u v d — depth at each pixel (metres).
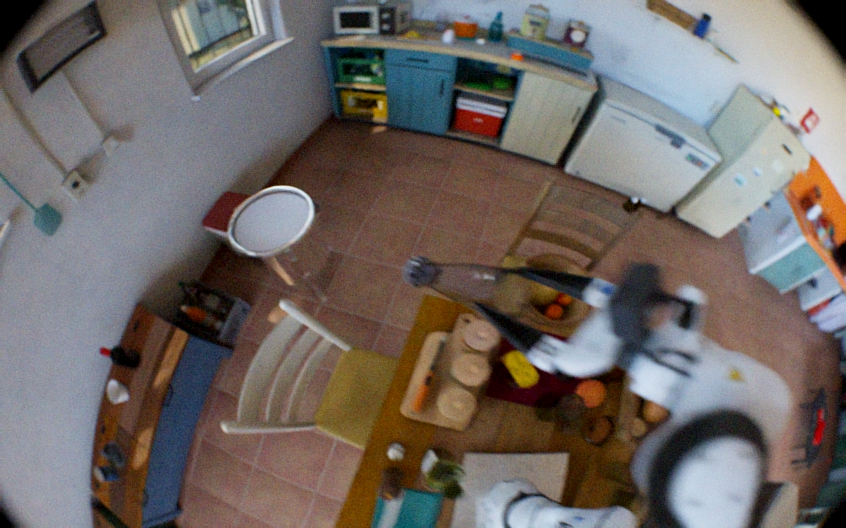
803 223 1.139
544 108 1.680
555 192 0.949
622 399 0.727
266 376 0.682
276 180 1.998
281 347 0.716
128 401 0.874
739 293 1.793
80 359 0.746
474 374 0.669
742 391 0.142
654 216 2.067
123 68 0.510
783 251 1.440
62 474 0.425
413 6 1.507
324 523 1.089
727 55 0.744
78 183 0.572
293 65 1.508
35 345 0.482
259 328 1.539
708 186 1.563
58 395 0.578
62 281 0.630
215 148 1.303
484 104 1.908
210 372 1.288
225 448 1.223
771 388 0.123
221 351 1.348
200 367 1.201
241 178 1.630
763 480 0.060
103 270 0.856
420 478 0.639
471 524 0.571
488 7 1.390
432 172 2.085
